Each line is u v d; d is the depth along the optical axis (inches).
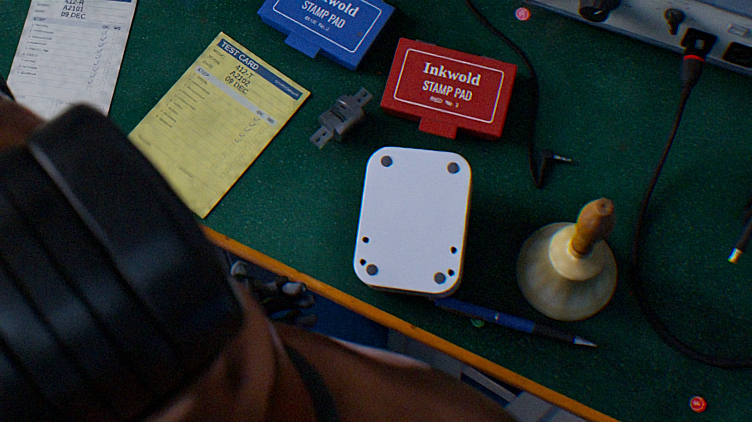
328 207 35.32
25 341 13.85
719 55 33.37
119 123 38.73
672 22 32.44
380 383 19.60
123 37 40.41
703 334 30.15
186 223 14.25
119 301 14.03
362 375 19.79
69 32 41.09
